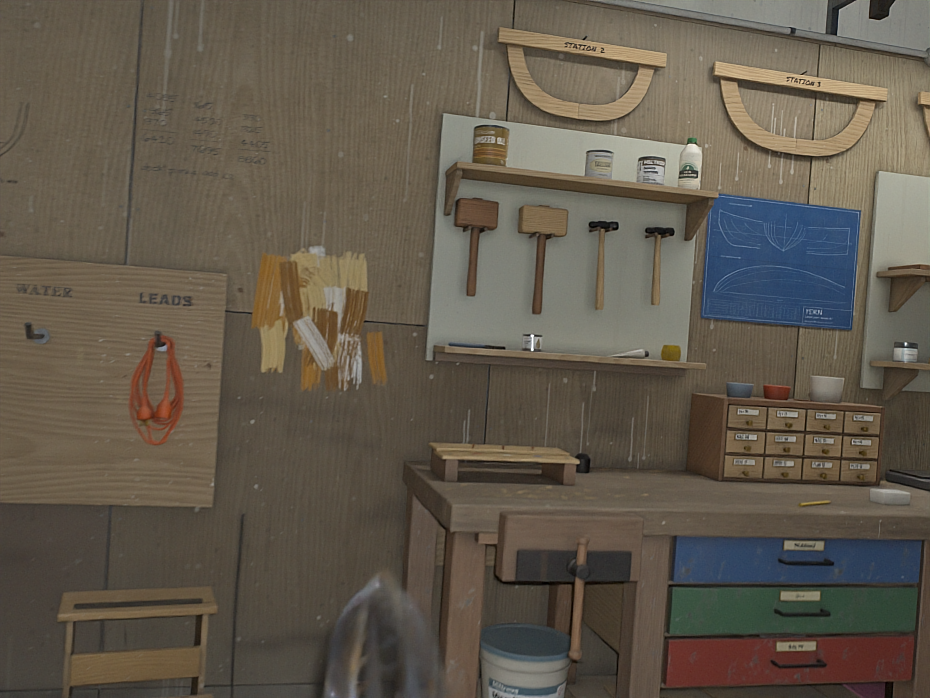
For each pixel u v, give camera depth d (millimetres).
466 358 2731
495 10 2781
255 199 2625
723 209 2987
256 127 2619
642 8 2877
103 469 2528
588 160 2745
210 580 2628
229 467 2631
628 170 2882
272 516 2666
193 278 2570
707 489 2568
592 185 2710
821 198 3080
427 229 2751
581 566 1944
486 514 2075
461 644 2112
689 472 2922
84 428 2512
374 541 2742
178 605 2384
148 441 2462
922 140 3170
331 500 2706
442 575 2797
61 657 2536
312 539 2696
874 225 3114
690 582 2274
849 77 3091
